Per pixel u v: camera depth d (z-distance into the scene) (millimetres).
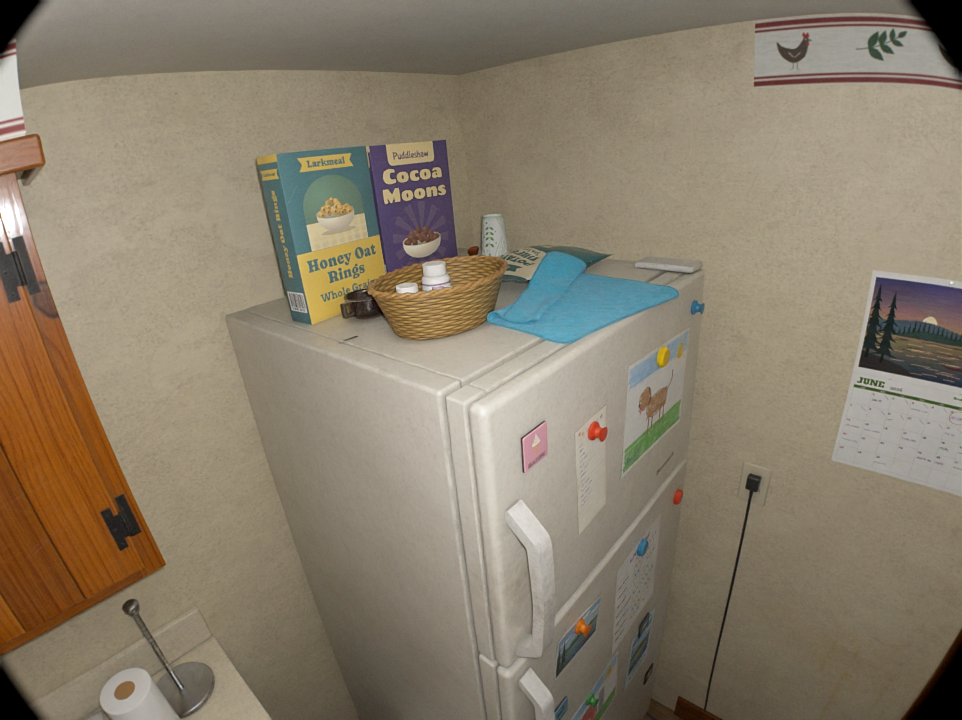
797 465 1095
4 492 532
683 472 1178
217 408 1052
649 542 1090
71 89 725
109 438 895
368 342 757
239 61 857
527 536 591
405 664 1004
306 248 831
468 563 666
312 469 949
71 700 868
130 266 868
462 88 1367
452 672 848
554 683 858
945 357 814
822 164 863
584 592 860
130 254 863
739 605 1332
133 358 904
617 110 1098
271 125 1009
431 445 624
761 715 1400
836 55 777
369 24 744
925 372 847
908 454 911
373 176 943
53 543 586
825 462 1047
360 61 1022
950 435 842
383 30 792
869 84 759
